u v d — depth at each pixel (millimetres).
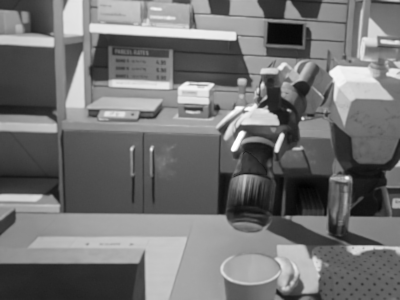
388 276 875
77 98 2449
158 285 839
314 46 2517
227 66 2484
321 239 1055
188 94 2233
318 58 2544
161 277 865
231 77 2497
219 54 2478
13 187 2315
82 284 619
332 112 1365
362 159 1403
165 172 2149
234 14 2440
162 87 2460
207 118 2260
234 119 1182
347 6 2520
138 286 650
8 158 2465
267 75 872
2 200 2156
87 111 2281
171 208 2183
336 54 2539
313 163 2222
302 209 2355
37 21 2358
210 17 2429
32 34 2159
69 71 2419
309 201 2450
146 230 1045
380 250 986
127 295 619
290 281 830
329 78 1371
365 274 875
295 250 987
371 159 1406
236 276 728
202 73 2476
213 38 2285
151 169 2100
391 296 833
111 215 1110
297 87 955
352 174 1480
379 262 922
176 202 2181
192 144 2139
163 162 2139
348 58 1565
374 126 1355
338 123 1358
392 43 1352
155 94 2469
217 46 2460
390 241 1066
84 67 2386
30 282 613
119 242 984
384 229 1127
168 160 2140
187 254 953
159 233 1035
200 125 2141
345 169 1451
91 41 2393
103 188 2130
